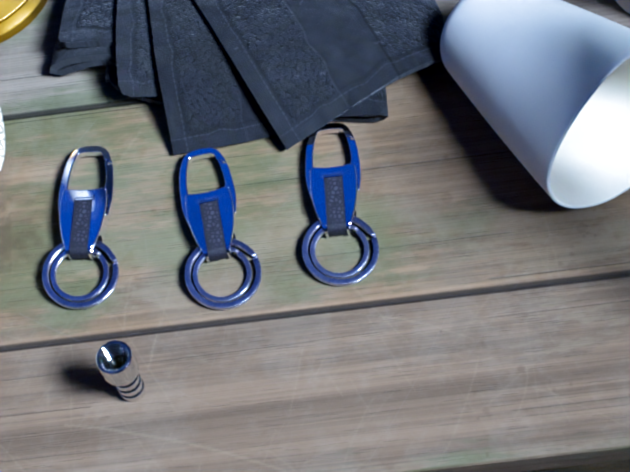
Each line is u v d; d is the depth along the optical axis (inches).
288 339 27.32
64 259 28.56
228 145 29.23
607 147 28.29
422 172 28.60
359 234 27.93
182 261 28.27
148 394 27.11
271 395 26.86
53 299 27.96
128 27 29.49
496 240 27.79
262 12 29.07
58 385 27.38
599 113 28.49
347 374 26.89
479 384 26.54
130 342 27.62
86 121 29.93
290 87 28.67
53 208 29.09
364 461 26.12
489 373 26.62
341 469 26.10
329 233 27.96
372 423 26.42
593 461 26.23
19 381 27.50
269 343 27.32
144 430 26.81
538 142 25.98
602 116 28.46
